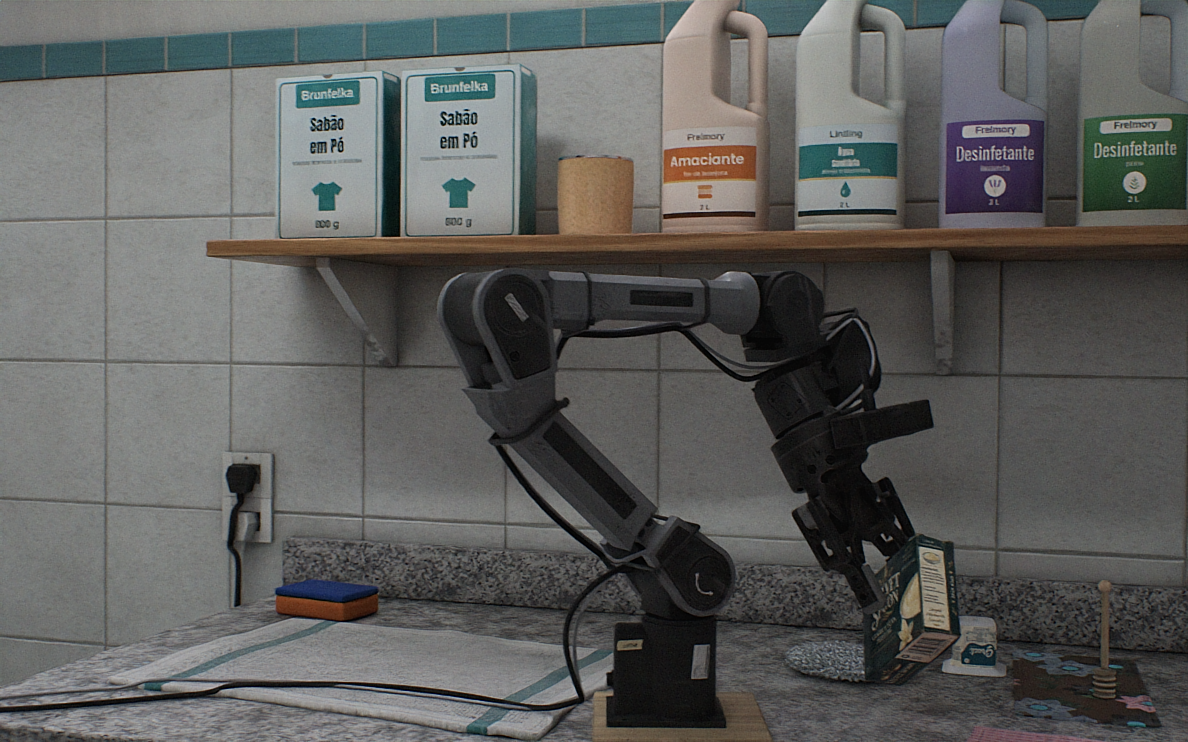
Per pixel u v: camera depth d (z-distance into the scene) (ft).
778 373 3.781
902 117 4.587
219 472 5.836
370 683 4.022
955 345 4.920
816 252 4.495
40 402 6.101
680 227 4.749
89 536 6.039
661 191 5.232
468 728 3.627
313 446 5.699
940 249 4.303
